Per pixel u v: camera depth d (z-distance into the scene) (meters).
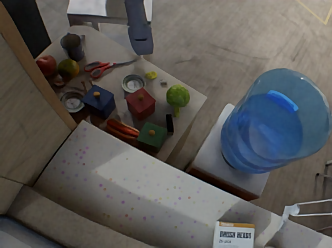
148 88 0.916
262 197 1.908
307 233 0.834
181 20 1.984
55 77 0.715
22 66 0.266
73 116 0.725
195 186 0.670
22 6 0.773
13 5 0.723
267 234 0.748
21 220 0.372
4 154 0.301
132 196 0.567
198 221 0.643
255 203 1.856
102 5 0.862
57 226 0.416
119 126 0.782
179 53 1.879
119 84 0.852
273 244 0.748
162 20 1.875
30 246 0.311
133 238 0.503
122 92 0.851
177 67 1.833
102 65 0.822
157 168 0.625
